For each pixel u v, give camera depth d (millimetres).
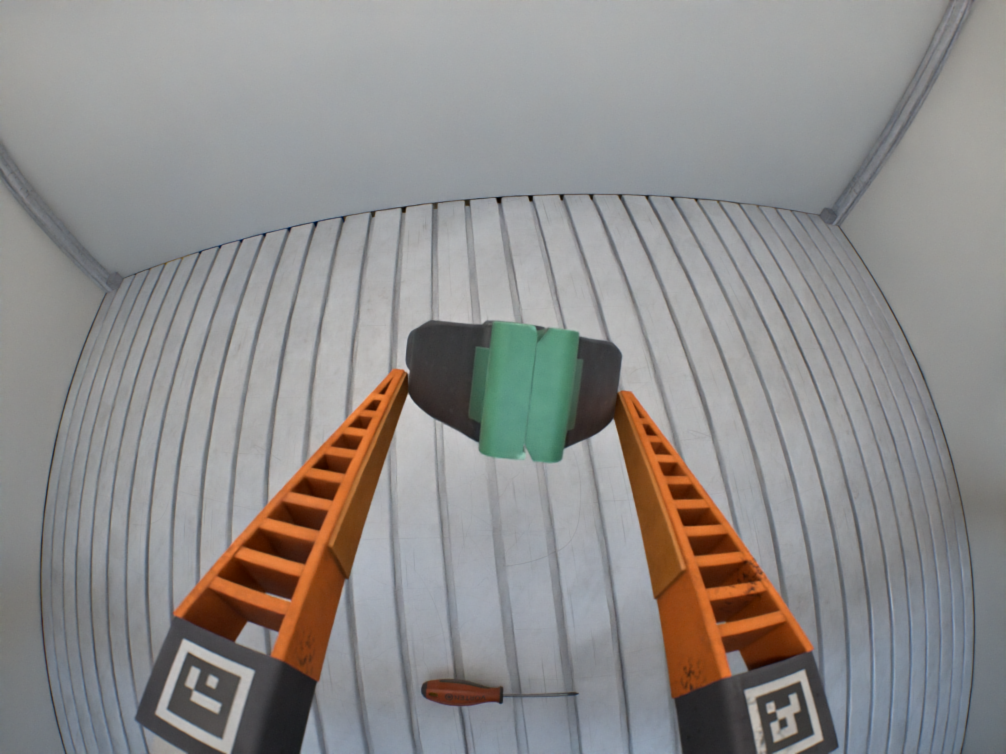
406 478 369
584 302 469
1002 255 209
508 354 69
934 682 174
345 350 437
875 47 240
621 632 297
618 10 298
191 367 427
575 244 518
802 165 490
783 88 362
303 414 399
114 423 383
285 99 352
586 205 559
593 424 94
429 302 469
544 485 378
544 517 363
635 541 339
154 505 336
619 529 345
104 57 179
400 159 478
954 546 274
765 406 402
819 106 373
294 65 314
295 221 540
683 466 89
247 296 482
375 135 435
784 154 475
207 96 306
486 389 71
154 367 428
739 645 56
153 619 267
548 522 361
